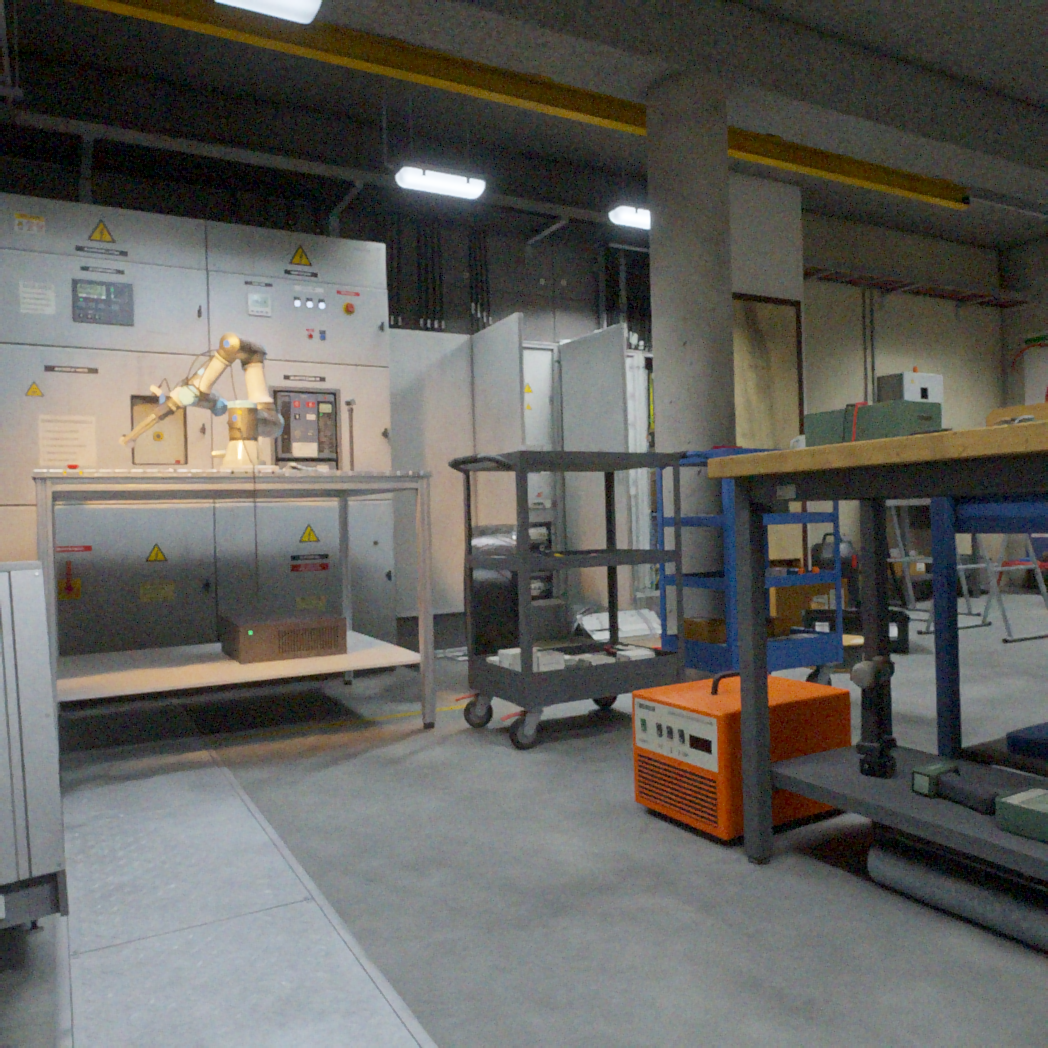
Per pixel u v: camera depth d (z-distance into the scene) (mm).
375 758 2533
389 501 4013
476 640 3565
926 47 4043
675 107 3540
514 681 2610
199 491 3428
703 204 3524
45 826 1311
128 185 4068
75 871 1744
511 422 4272
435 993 1260
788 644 3065
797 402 5670
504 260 5026
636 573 5278
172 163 3918
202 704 3383
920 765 1706
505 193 5036
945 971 1280
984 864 1659
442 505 4585
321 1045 1137
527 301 5095
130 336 3495
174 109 4171
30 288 3328
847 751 1820
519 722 2567
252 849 1836
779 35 3753
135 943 1432
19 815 1297
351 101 4402
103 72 4023
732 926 1439
